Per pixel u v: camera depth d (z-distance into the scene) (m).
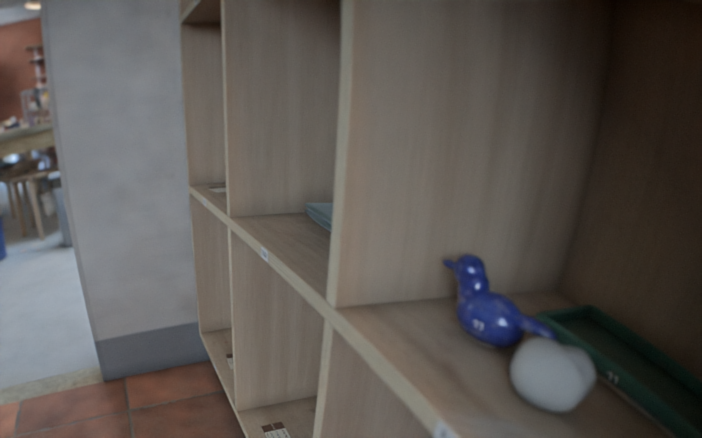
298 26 0.463
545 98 0.283
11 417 1.139
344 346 0.417
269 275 0.737
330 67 0.517
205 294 1.110
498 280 0.419
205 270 1.066
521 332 0.308
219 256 1.052
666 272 0.304
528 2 0.214
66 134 0.793
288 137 0.583
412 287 0.394
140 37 0.693
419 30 0.230
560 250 0.415
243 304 0.759
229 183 0.609
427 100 0.272
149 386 1.231
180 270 1.113
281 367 0.878
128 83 0.759
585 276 0.411
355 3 0.210
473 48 0.244
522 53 0.250
